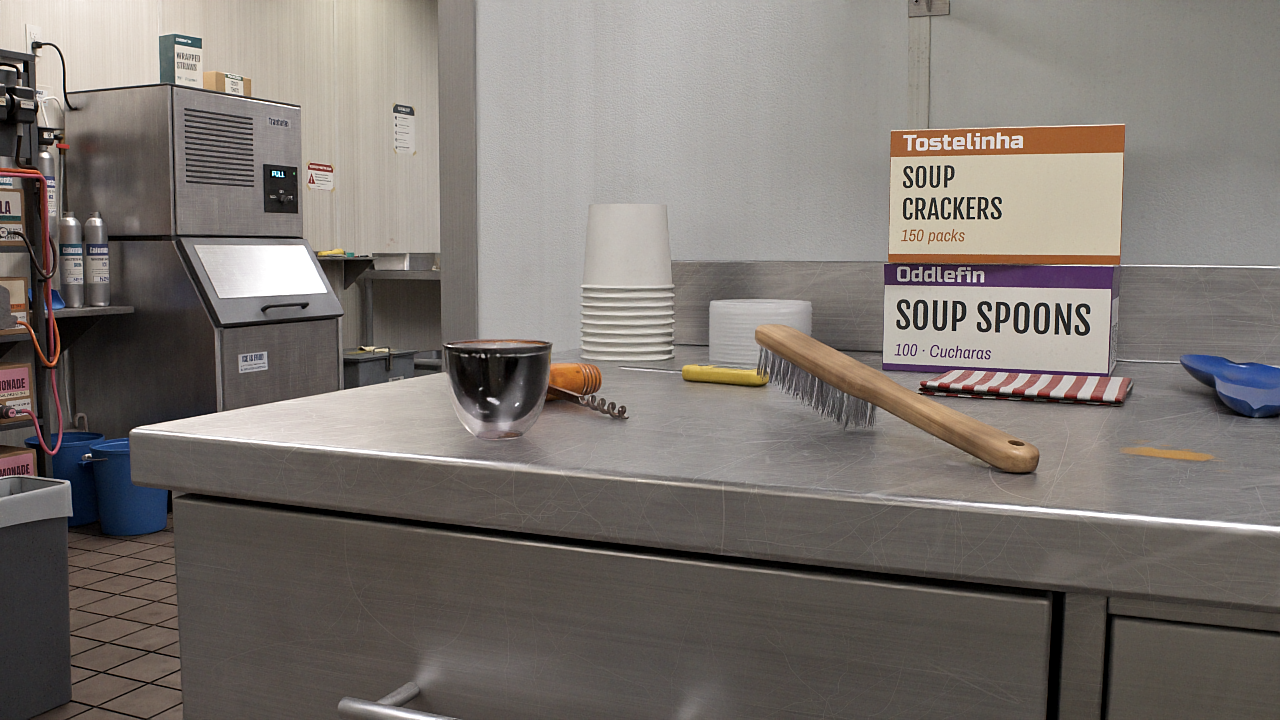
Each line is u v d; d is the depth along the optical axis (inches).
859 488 20.66
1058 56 45.76
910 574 20.12
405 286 261.36
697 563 22.22
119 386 171.98
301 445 25.35
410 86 259.61
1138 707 20.12
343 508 24.98
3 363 150.52
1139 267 44.13
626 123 53.59
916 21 47.79
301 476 25.34
